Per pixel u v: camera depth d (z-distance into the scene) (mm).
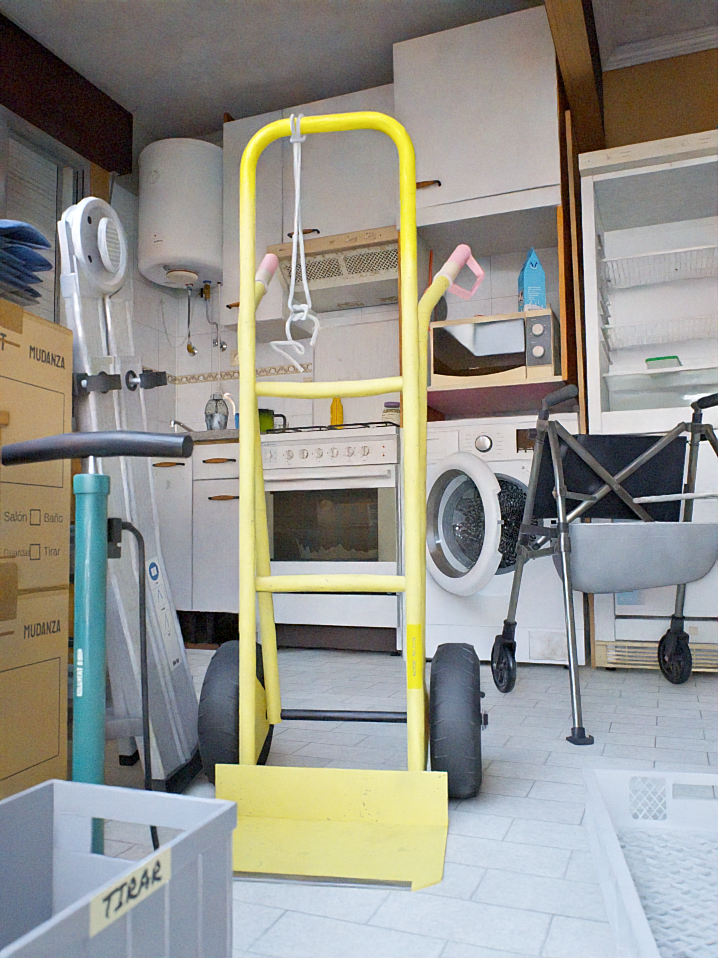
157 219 3421
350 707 2034
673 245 2964
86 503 879
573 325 2880
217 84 3400
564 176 2782
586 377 2765
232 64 3256
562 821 1210
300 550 3118
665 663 2347
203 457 3153
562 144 2761
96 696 869
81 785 721
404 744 1669
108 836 1167
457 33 2836
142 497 1343
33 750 1047
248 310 1294
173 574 3172
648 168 2558
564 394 1902
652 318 2977
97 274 1227
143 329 3690
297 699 2140
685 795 1322
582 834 1157
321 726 1834
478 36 2805
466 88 2810
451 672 1269
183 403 3897
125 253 1296
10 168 3159
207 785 1405
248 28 3024
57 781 732
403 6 2906
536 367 2758
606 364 2906
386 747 1646
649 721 1846
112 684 1281
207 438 3116
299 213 1305
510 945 845
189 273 3524
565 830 1173
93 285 1214
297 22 2992
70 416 1147
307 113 3334
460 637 2678
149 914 553
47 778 1073
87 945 487
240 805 1235
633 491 2177
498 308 3331
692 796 1317
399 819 1196
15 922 681
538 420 2041
